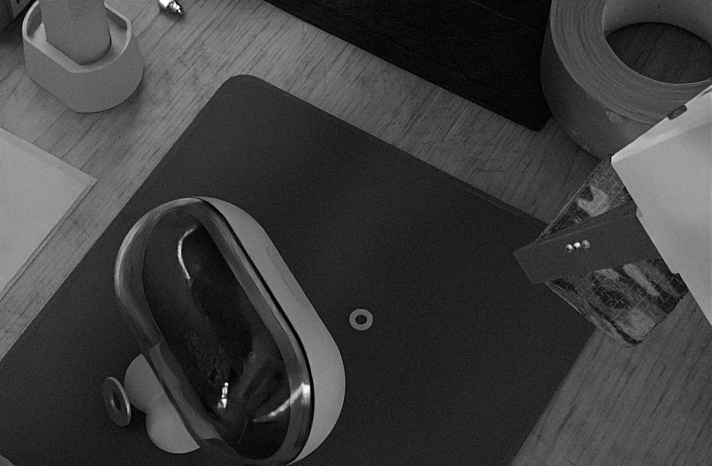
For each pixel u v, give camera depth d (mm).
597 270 640
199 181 1076
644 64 1121
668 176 548
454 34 1127
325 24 1131
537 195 1075
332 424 951
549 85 1087
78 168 1085
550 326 1029
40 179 1079
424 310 1034
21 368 1017
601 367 1019
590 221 642
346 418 1001
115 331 1028
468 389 1010
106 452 992
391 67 1120
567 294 694
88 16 1059
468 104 1106
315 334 943
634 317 682
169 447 987
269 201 1069
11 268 1050
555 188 1077
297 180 1076
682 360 1021
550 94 1089
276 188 1074
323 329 954
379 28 1129
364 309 1034
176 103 1107
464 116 1102
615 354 1023
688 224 552
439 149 1090
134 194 1072
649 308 679
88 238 1061
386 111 1104
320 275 1045
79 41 1073
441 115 1102
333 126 1095
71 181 1078
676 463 991
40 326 1029
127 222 1063
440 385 1011
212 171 1080
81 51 1081
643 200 561
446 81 1109
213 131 1094
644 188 558
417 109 1105
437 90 1111
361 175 1078
